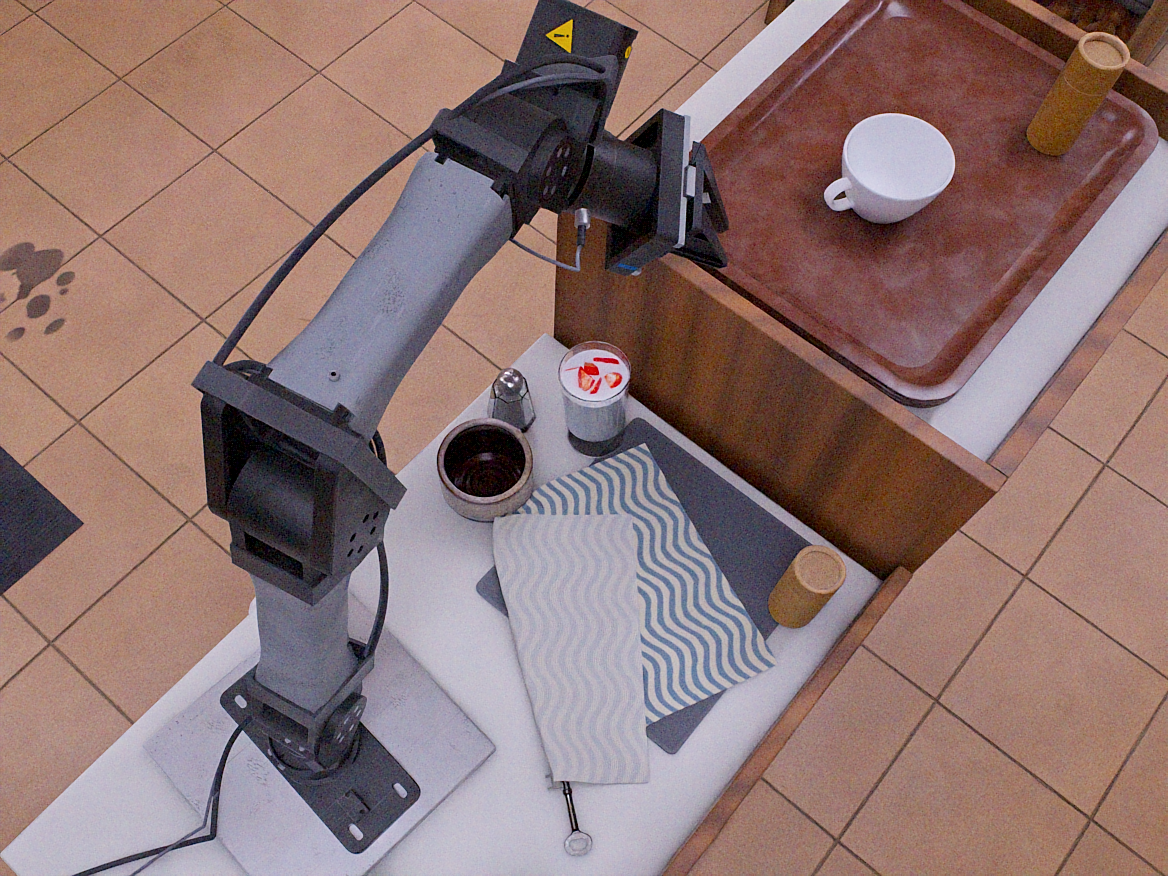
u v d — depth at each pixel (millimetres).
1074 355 879
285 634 709
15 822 1767
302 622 686
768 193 976
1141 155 990
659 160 742
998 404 909
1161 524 2080
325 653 728
